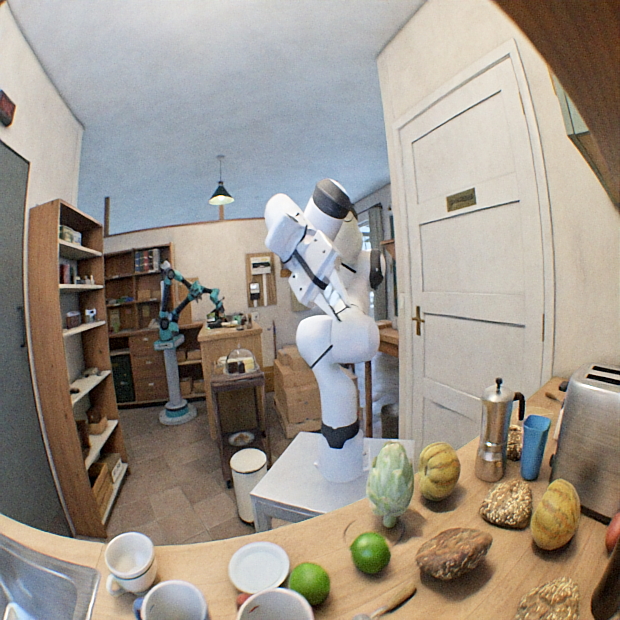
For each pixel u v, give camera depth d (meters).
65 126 1.425
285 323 4.652
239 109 2.414
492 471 0.467
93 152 2.256
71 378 1.636
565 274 0.779
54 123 1.235
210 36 1.443
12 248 0.902
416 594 0.296
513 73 0.840
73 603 0.223
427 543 0.353
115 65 1.325
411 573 0.334
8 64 0.438
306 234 0.587
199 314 4.177
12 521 0.237
